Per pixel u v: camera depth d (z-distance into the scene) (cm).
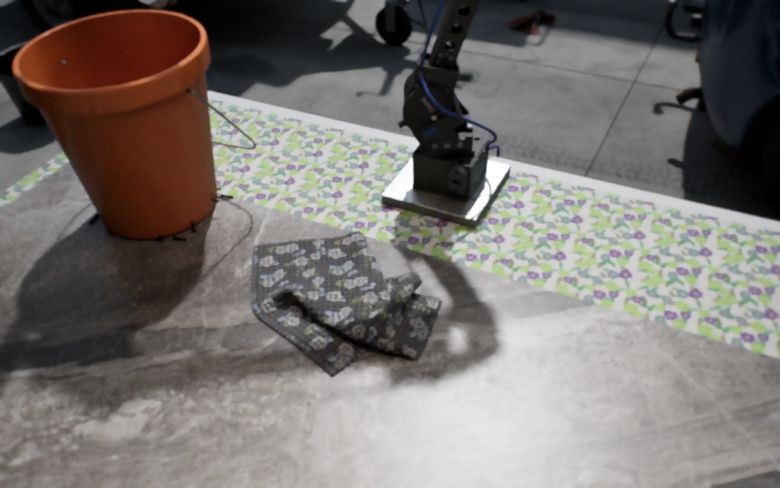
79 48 105.9
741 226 104.7
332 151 125.5
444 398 83.0
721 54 222.7
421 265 100.9
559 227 106.5
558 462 75.8
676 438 77.4
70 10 355.8
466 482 74.5
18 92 297.5
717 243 102.0
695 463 75.0
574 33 357.9
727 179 257.6
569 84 317.6
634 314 92.2
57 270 103.8
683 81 314.8
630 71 324.3
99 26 106.2
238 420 81.9
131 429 81.6
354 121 301.6
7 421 83.3
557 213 109.1
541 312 92.8
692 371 84.3
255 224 110.0
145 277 101.7
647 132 284.2
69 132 93.6
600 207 109.7
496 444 77.9
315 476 75.9
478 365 86.5
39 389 86.8
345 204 113.4
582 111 299.1
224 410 83.1
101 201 103.4
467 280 98.1
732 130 228.9
